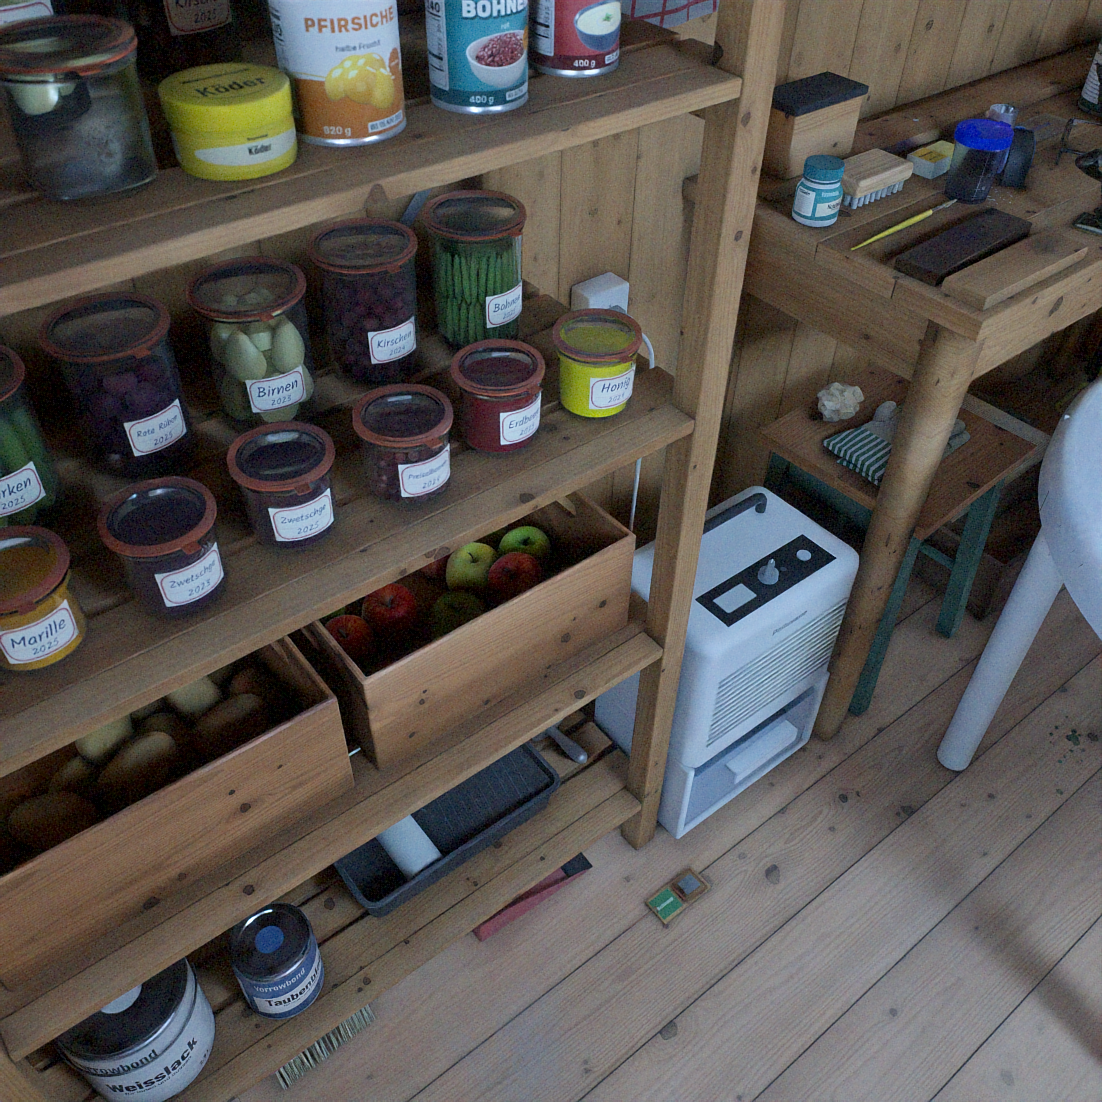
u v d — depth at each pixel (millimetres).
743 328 1750
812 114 1352
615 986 1477
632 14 1124
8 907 899
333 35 651
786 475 1748
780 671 1478
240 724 1086
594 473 989
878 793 1725
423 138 713
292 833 1093
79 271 571
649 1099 1365
